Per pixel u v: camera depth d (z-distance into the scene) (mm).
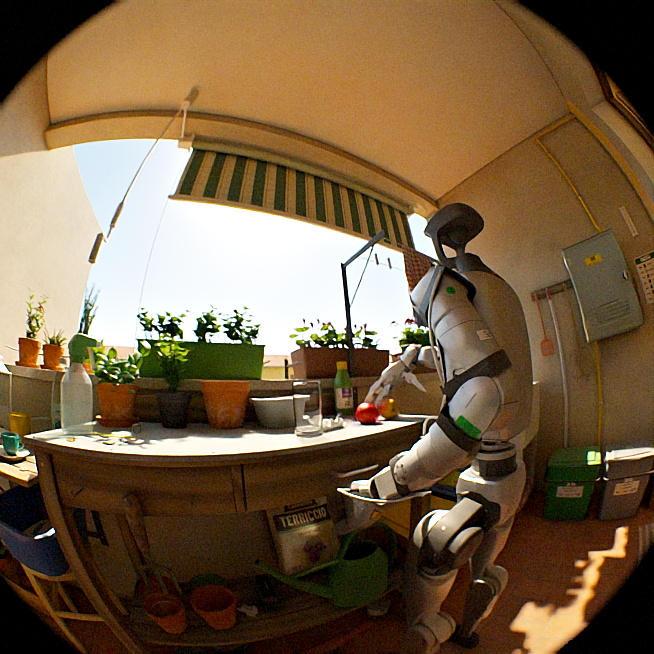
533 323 1220
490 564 308
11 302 688
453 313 261
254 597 448
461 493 321
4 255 515
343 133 1319
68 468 220
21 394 388
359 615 480
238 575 608
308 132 1306
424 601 226
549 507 661
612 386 631
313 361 998
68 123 488
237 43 538
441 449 223
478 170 1478
